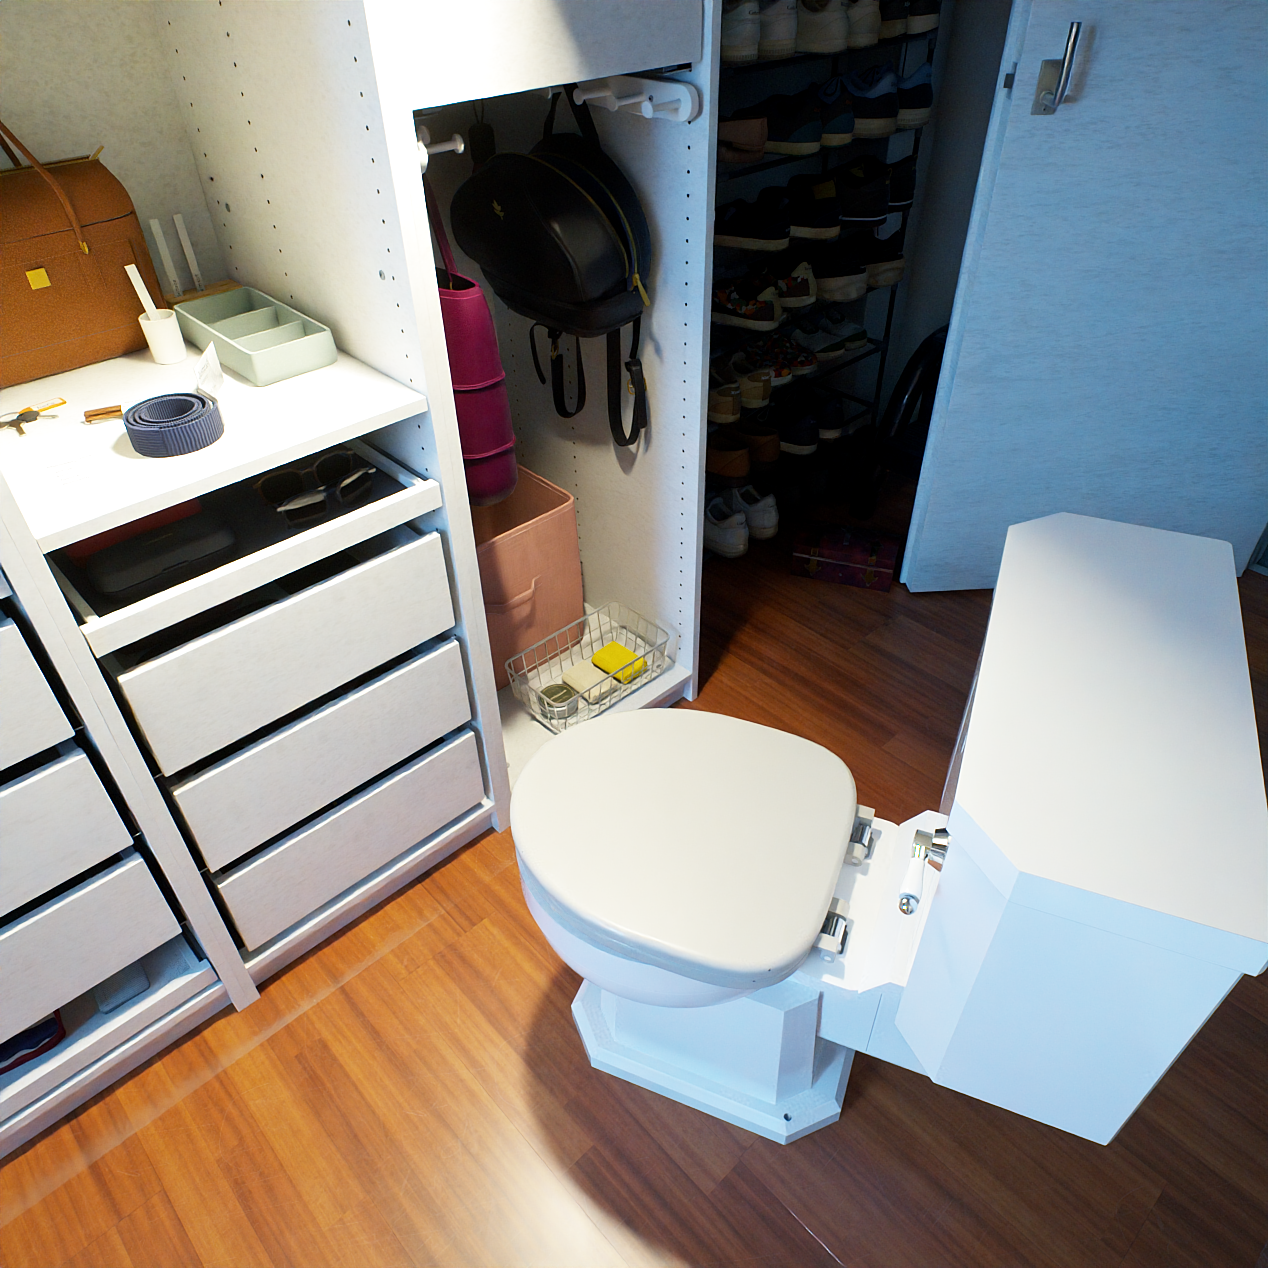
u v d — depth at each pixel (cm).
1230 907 62.6
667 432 165.2
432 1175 126.6
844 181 203.8
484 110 163.1
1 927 119.4
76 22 122.5
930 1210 122.4
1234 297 183.4
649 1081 133.5
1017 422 197.7
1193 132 164.3
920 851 78.9
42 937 115.7
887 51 220.4
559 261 139.5
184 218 141.6
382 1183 126.0
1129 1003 70.4
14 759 103.1
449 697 146.6
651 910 105.0
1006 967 73.4
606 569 199.4
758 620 218.9
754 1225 121.3
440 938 154.8
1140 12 152.6
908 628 215.7
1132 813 68.9
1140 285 180.9
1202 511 214.5
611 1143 129.4
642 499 179.2
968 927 74.6
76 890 117.2
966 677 202.4
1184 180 169.3
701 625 217.8
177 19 123.2
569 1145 129.3
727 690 200.4
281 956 149.5
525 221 139.2
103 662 114.7
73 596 107.9
